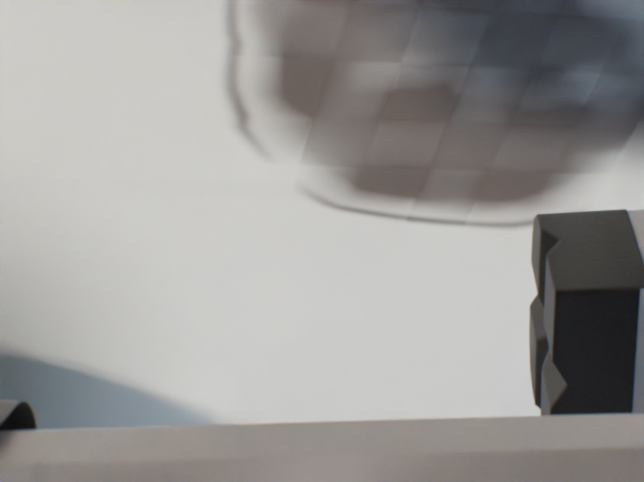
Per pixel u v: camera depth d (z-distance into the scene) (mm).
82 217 360
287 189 363
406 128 350
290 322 409
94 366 412
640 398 146
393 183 366
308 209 370
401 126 349
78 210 357
